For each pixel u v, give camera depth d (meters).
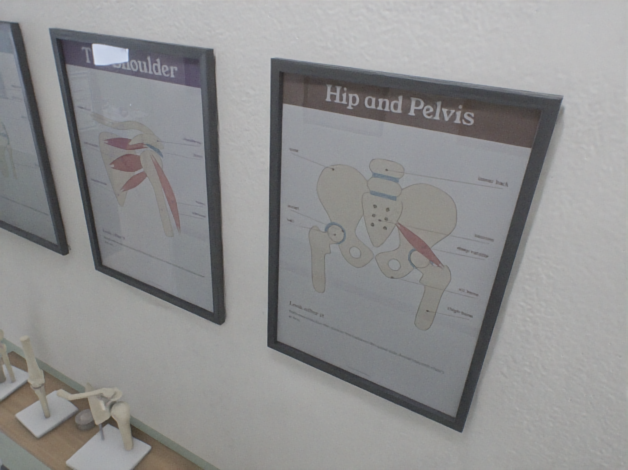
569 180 0.524
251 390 0.978
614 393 0.593
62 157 0.991
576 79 0.484
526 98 0.491
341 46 0.595
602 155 0.499
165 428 1.234
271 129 0.667
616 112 0.478
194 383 1.077
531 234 0.568
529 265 0.584
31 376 1.248
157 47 0.713
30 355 1.221
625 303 0.545
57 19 0.835
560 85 0.493
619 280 0.539
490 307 0.606
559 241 0.555
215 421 1.096
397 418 0.799
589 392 0.610
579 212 0.532
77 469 1.182
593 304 0.564
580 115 0.495
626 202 0.505
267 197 0.753
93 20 0.792
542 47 0.488
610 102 0.477
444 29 0.528
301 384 0.890
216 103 0.730
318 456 0.951
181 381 1.102
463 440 0.746
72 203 1.039
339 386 0.840
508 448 0.708
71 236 1.095
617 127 0.483
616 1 0.444
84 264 1.115
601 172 0.506
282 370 0.902
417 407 0.735
